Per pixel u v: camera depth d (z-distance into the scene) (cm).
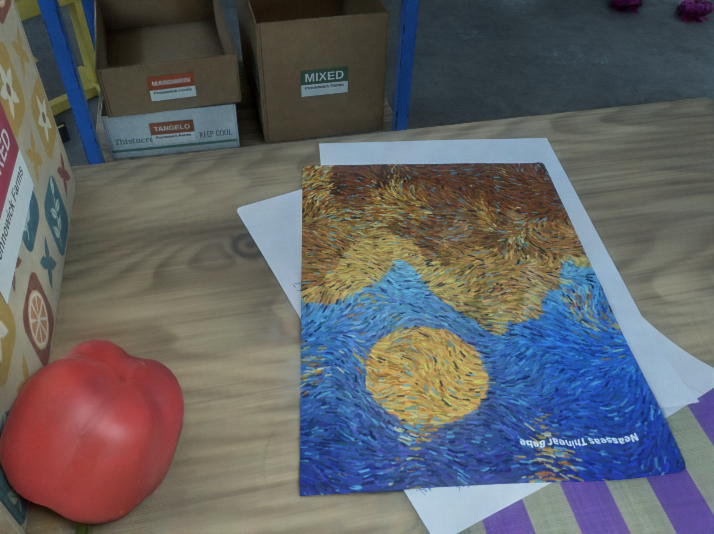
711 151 58.7
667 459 35.2
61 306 43.4
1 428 31.2
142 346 41.2
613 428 36.9
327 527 33.1
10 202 36.6
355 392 38.8
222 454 35.9
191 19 167.6
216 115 141.8
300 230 49.4
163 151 145.2
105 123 137.5
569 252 47.9
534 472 34.9
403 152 57.1
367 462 35.5
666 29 251.2
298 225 49.8
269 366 40.3
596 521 33.3
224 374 39.8
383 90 147.6
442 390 38.8
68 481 28.7
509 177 54.7
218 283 45.3
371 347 41.3
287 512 33.6
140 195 52.1
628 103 209.7
